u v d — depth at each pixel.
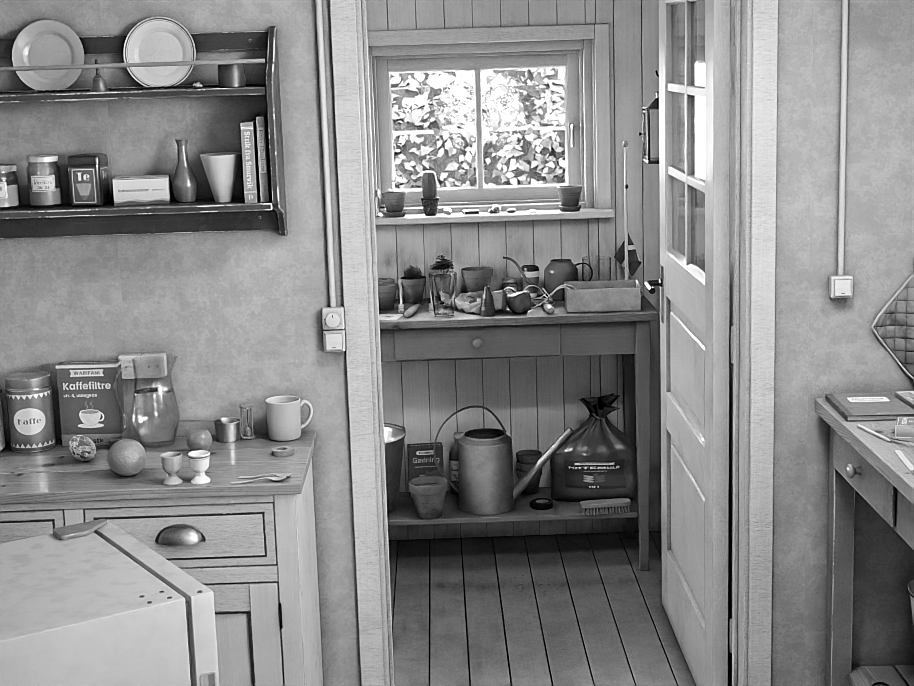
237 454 3.336
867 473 3.184
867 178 3.441
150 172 3.414
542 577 4.984
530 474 5.045
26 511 3.113
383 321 4.803
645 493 4.955
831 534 3.537
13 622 2.391
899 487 2.880
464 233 5.199
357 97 3.377
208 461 3.121
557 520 5.404
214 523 3.120
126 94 3.237
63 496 3.094
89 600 2.478
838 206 3.452
